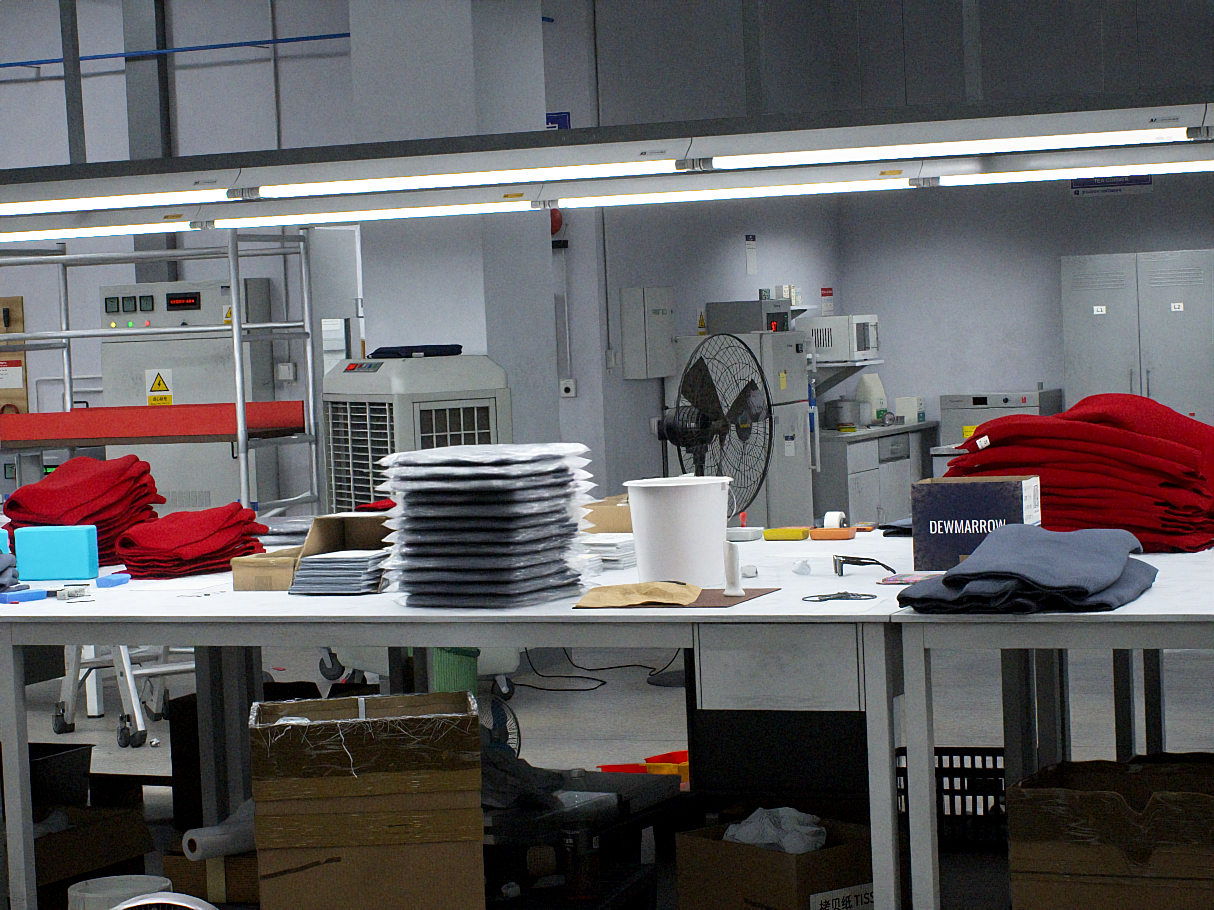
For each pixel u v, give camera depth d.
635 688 12.749
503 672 12.450
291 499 13.253
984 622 6.618
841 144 6.984
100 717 12.545
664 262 15.762
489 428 12.389
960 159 8.851
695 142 7.161
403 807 6.682
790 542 8.811
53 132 16.111
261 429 13.327
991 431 8.134
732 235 16.704
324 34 15.441
